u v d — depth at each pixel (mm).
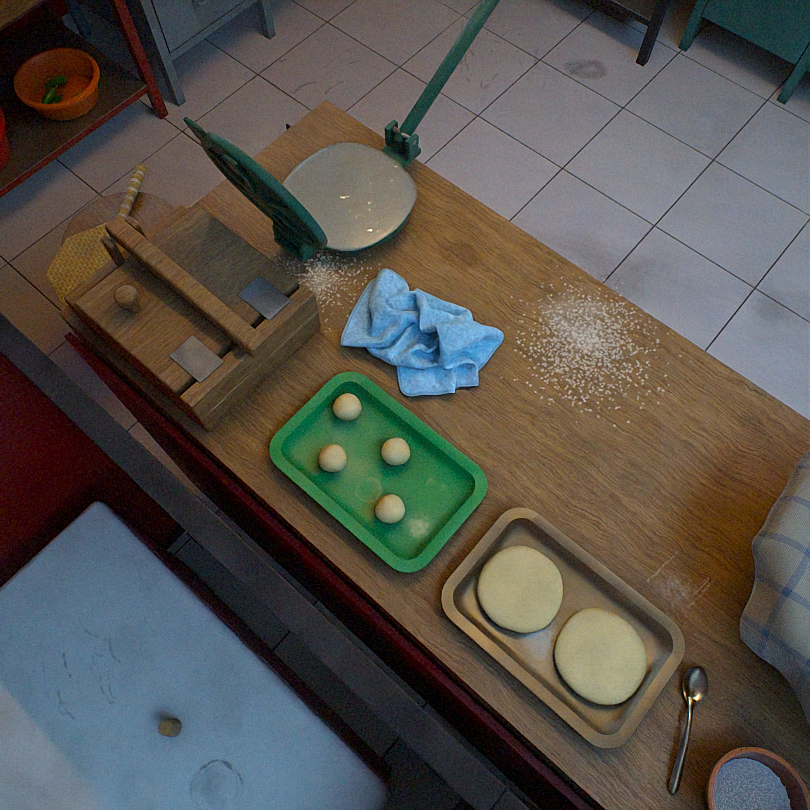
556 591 849
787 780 753
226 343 909
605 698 800
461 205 1108
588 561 858
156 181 2233
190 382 894
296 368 991
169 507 682
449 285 1046
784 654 714
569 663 814
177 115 2348
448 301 1035
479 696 827
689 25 2383
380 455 933
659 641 834
